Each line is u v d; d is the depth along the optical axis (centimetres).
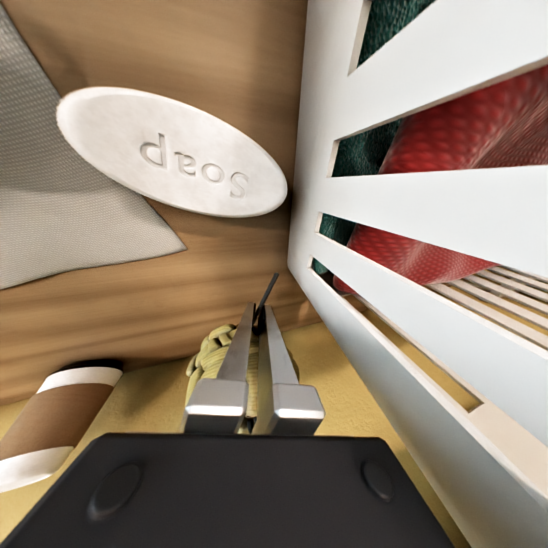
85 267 11.4
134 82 6.8
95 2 5.5
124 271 12.6
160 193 7.9
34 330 13.9
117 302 14.5
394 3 6.4
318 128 7.4
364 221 6.0
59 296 12.4
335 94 6.1
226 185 8.6
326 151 7.2
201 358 11.5
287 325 29.5
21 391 19.2
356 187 6.0
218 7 6.2
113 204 9.4
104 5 5.6
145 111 6.0
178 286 15.3
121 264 12.2
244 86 7.9
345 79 5.5
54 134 7.1
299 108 8.6
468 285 19.7
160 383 22.9
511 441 8.2
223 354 10.4
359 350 7.8
